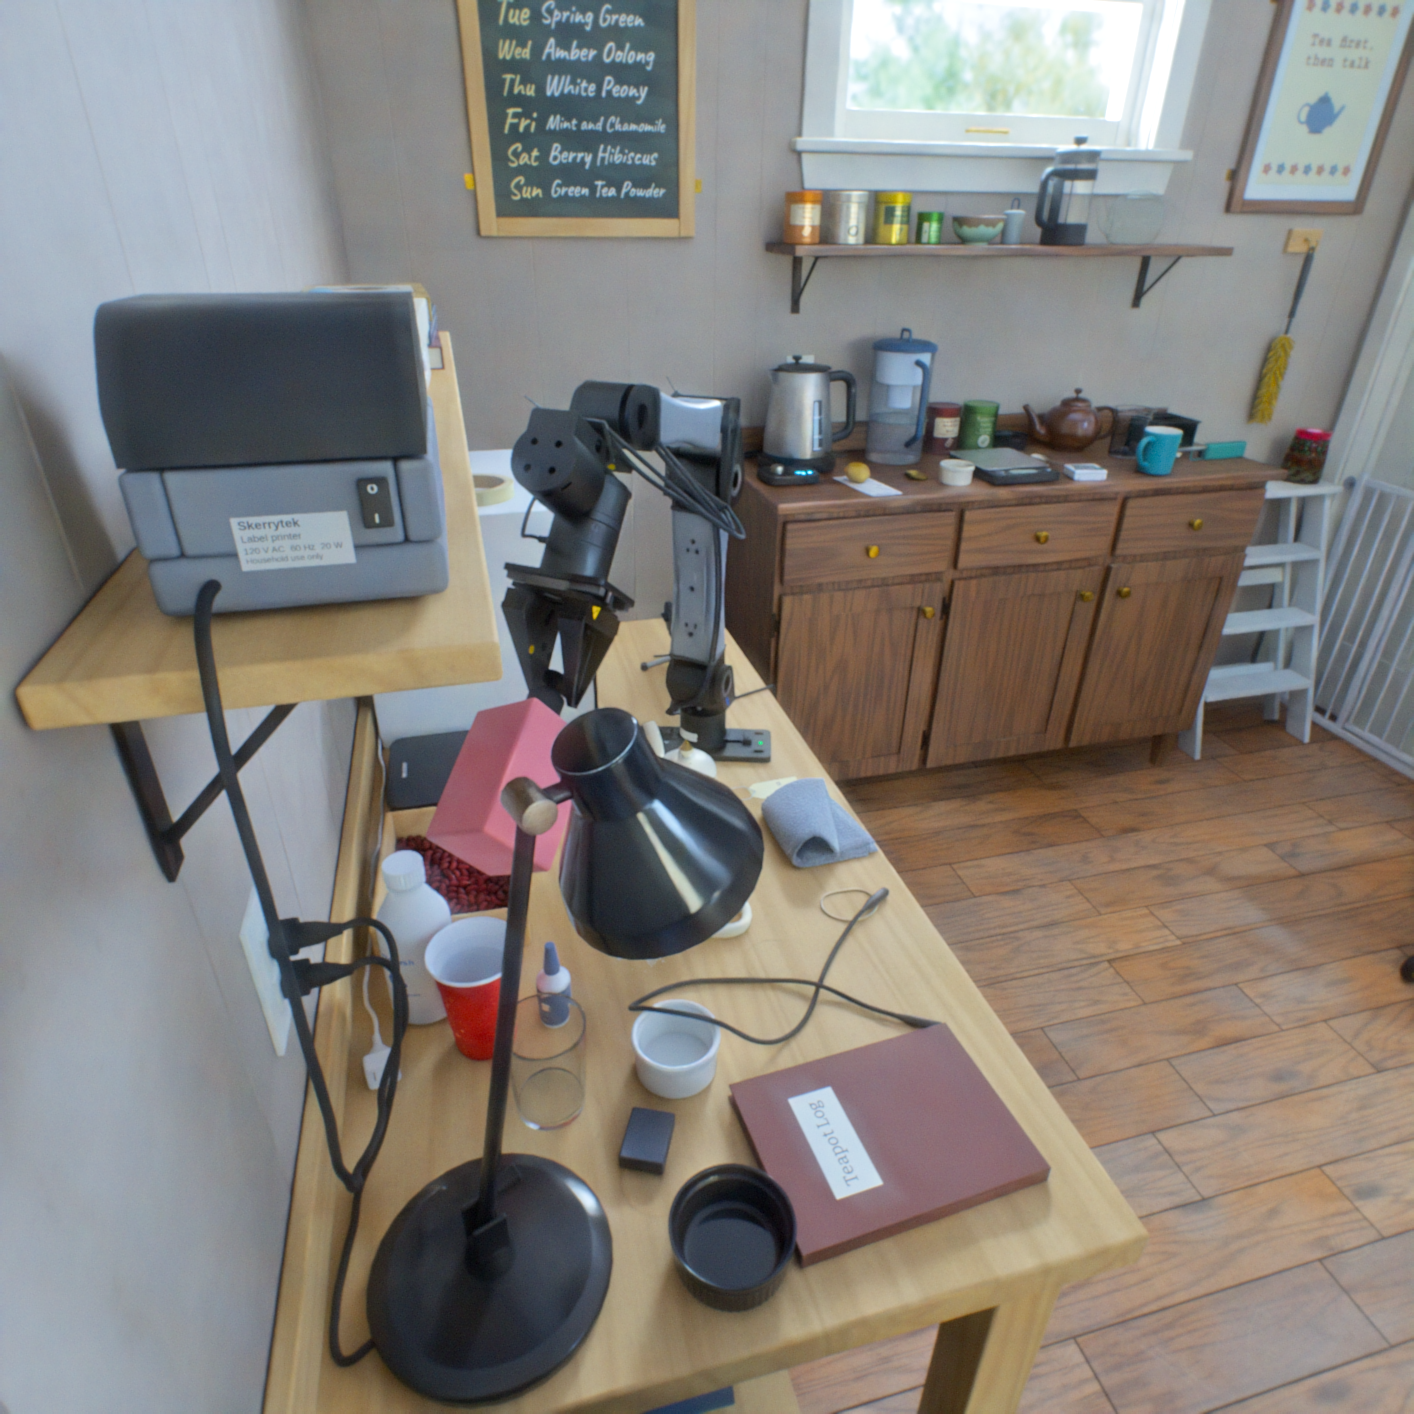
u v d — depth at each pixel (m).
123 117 0.547
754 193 1.987
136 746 0.435
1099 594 2.242
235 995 0.559
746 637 2.249
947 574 2.098
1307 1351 1.287
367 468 0.372
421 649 0.369
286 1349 0.538
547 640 0.830
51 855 0.353
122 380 0.341
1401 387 2.564
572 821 0.515
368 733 1.170
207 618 0.354
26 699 0.337
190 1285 0.437
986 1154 0.702
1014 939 2.008
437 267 1.897
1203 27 2.049
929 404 2.247
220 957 0.539
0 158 0.381
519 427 2.092
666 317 2.061
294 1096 0.667
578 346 2.042
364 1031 0.820
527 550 1.164
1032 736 2.383
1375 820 2.417
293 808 0.776
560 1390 0.573
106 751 0.415
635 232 1.941
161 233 0.596
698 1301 0.621
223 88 0.844
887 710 2.227
